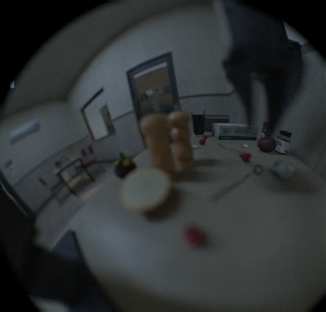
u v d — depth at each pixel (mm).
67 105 1471
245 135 355
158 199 114
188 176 193
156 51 691
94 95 1350
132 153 2263
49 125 1111
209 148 310
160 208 137
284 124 241
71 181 2228
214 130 429
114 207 147
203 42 487
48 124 1065
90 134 2272
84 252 74
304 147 155
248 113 67
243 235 82
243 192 133
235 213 108
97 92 1294
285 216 77
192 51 640
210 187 157
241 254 66
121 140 2076
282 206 90
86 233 100
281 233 64
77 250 67
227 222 101
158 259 78
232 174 176
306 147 145
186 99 1225
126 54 702
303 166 144
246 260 59
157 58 801
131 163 188
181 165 213
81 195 1420
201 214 118
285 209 84
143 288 51
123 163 186
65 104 1379
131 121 1691
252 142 338
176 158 208
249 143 328
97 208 147
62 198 1428
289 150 243
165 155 153
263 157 217
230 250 73
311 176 105
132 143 2061
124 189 125
